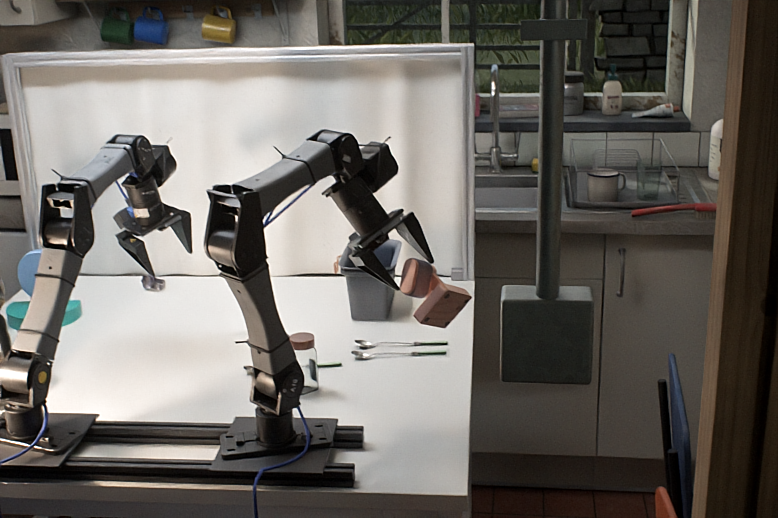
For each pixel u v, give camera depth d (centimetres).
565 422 297.1
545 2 78.6
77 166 261.5
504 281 285.3
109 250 267.2
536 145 328.6
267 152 254.3
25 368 171.5
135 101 254.0
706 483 86.8
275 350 163.7
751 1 73.0
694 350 284.3
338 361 212.6
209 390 201.2
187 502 167.6
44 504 171.8
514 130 327.2
